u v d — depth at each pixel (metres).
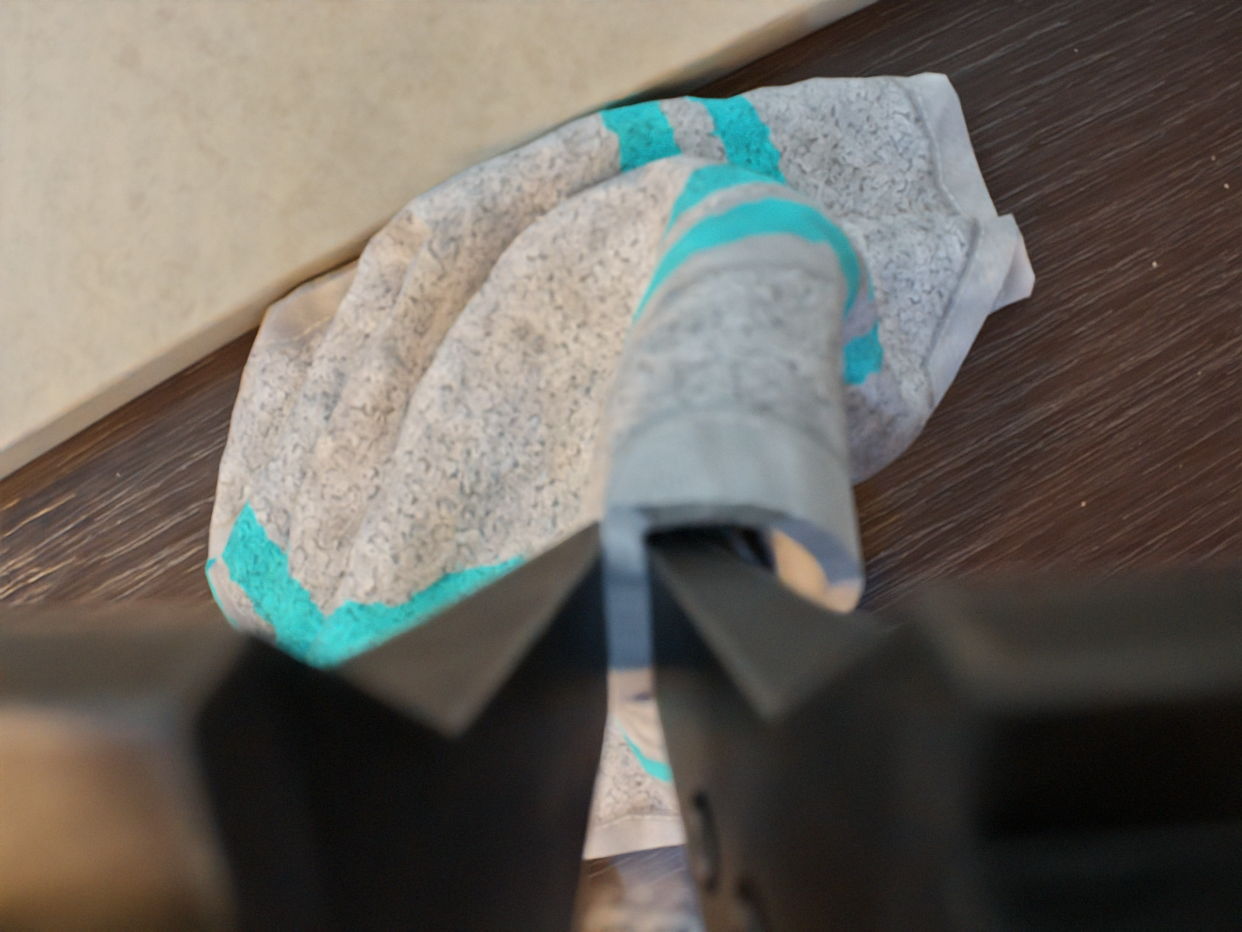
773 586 0.073
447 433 0.183
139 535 0.230
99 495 0.228
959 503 0.235
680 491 0.086
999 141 0.227
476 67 0.198
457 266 0.182
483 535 0.194
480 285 0.190
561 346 0.182
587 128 0.190
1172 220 0.230
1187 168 0.229
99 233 0.198
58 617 0.231
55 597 0.230
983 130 0.227
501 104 0.199
